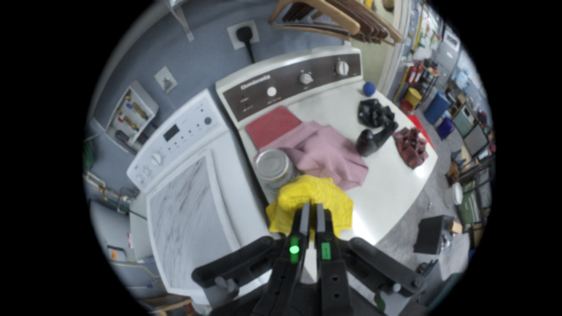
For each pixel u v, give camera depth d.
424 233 0.664
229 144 0.437
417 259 0.618
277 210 0.178
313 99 0.487
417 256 0.638
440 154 1.090
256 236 0.292
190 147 0.424
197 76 0.377
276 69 0.373
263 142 0.388
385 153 0.345
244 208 0.330
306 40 0.462
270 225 0.308
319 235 0.071
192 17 0.150
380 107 0.393
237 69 0.459
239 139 0.606
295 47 0.481
